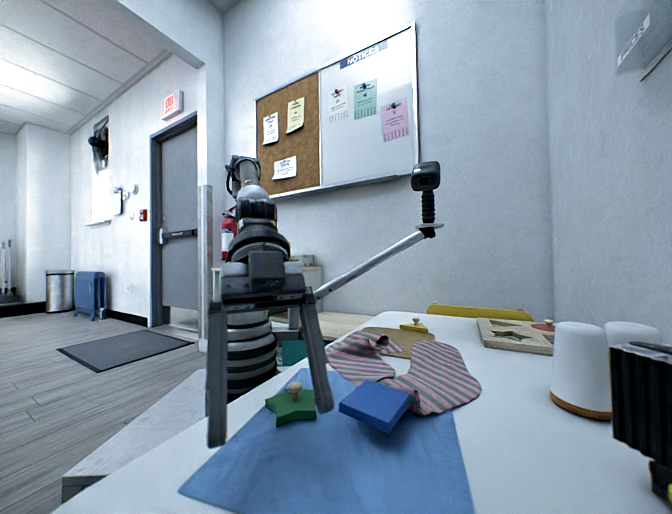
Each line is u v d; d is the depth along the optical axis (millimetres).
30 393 1303
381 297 1318
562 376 290
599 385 268
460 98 1136
